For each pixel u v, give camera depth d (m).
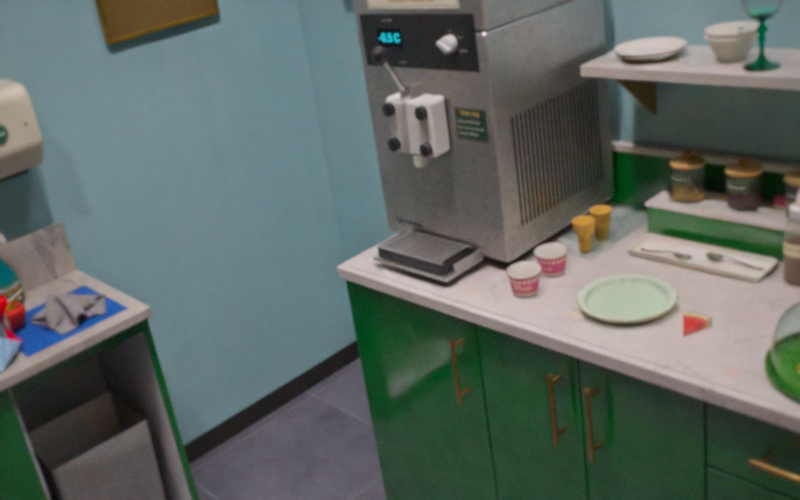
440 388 2.199
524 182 2.072
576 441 1.896
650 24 2.138
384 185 2.332
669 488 1.742
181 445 2.579
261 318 3.283
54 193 2.655
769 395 1.507
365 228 3.329
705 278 1.923
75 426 2.673
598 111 2.230
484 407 2.094
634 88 2.121
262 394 3.350
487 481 2.194
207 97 2.960
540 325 1.859
